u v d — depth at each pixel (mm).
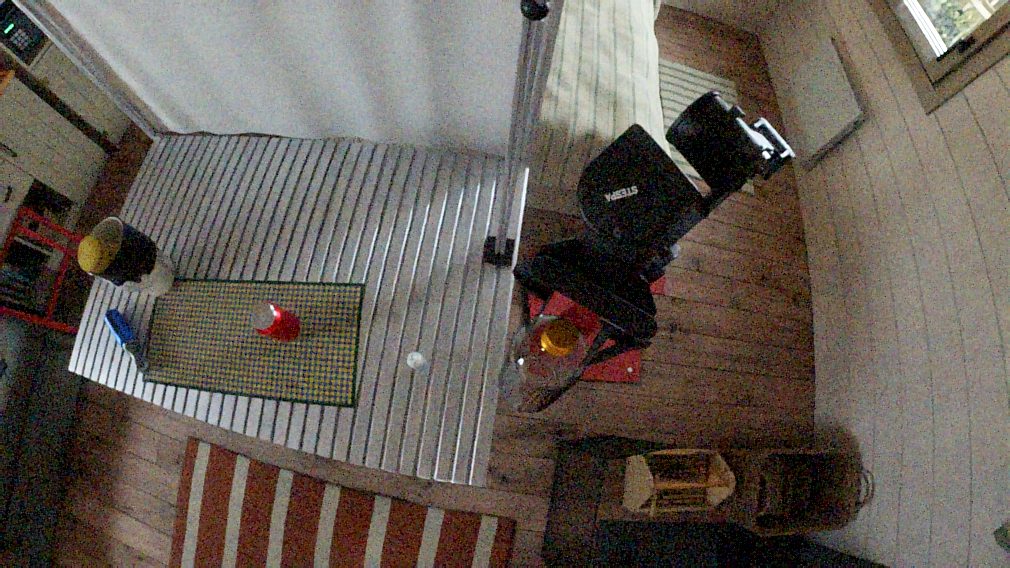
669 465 1438
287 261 858
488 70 707
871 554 1035
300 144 958
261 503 1359
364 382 793
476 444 771
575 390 1589
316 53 688
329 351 803
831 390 1520
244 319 809
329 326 819
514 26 597
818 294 1728
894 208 1266
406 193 923
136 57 657
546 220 1800
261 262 853
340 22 602
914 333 1111
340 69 726
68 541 1172
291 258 861
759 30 2362
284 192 909
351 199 912
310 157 942
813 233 1816
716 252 1813
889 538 986
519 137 494
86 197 1694
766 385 1633
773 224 1892
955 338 928
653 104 1390
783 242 1863
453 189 933
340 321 823
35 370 1119
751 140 257
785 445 1551
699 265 1786
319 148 951
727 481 1280
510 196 640
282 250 865
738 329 1705
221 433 1432
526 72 391
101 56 638
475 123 871
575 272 303
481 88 759
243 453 1418
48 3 473
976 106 854
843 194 1595
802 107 1830
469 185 938
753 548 1400
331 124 914
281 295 831
